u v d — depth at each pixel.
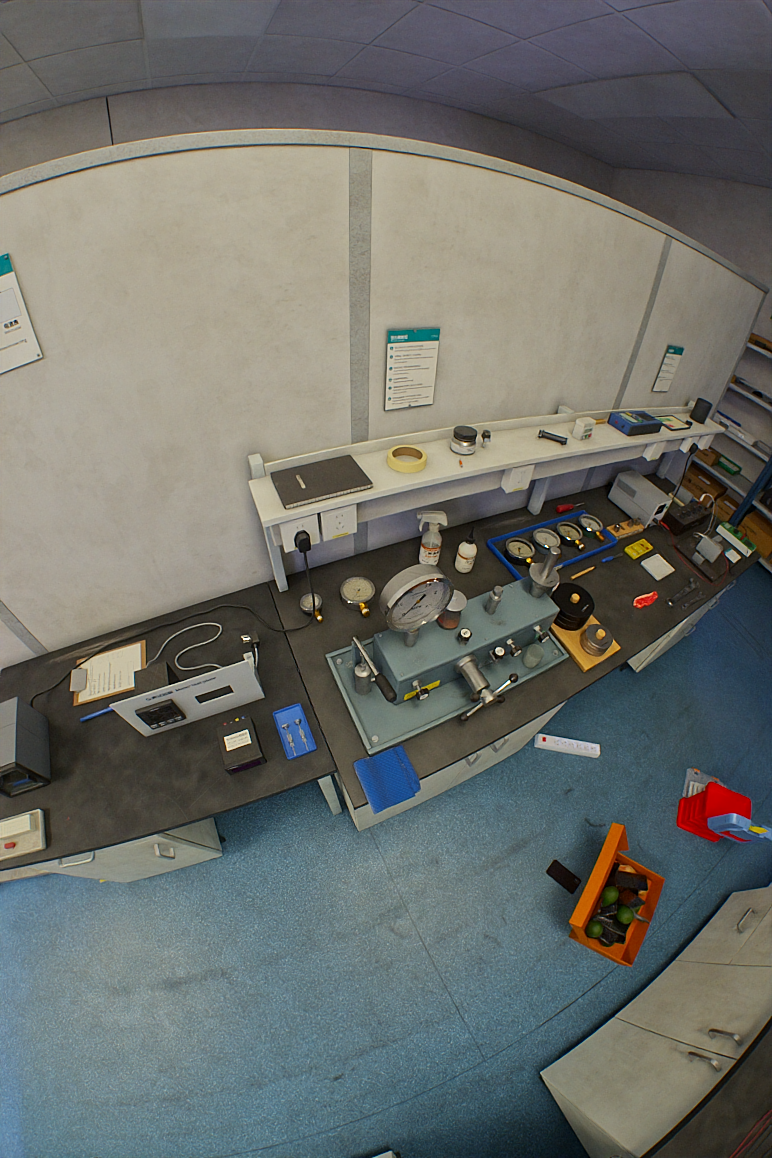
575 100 1.321
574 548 1.372
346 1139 0.624
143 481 0.834
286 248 0.614
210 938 1.122
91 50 0.635
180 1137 0.553
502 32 0.805
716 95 0.731
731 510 2.731
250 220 0.548
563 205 0.702
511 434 1.097
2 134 0.933
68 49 0.565
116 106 1.162
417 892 1.291
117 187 0.406
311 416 0.916
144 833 0.714
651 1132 0.300
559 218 0.728
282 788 0.816
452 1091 0.753
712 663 1.987
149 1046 0.788
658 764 1.598
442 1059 0.843
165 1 0.483
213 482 0.925
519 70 1.135
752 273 1.932
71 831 0.686
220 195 0.493
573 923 0.946
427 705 0.952
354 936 1.172
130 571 0.984
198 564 1.079
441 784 1.299
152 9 0.506
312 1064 0.827
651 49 0.621
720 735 1.665
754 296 1.161
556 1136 0.575
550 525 1.459
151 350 0.646
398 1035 0.913
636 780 1.556
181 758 0.845
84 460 0.727
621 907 1.078
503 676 1.008
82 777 0.779
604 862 1.067
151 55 0.832
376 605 1.184
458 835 1.445
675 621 1.153
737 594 2.396
